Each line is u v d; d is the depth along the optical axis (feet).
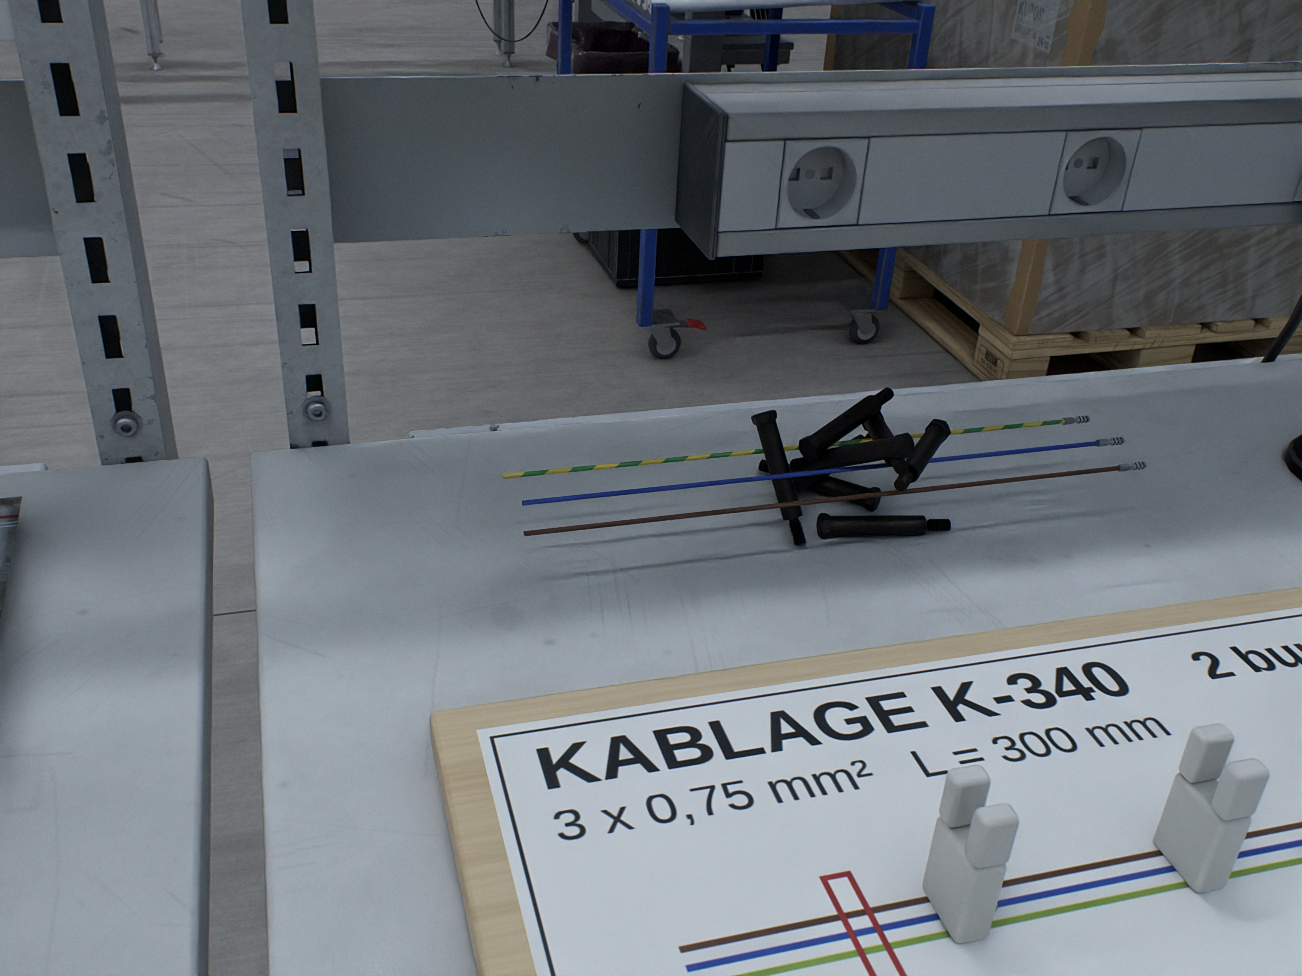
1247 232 9.101
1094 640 1.709
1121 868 1.361
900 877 1.333
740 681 1.596
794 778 1.451
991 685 1.615
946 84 2.319
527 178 2.233
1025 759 1.500
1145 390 2.512
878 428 1.969
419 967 1.266
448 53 17.764
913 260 10.245
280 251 1.979
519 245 11.409
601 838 1.358
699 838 1.365
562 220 2.291
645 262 8.918
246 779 5.555
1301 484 2.215
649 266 8.942
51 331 9.348
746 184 2.136
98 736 1.524
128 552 1.855
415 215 2.211
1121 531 2.050
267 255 10.873
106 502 1.967
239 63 16.603
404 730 1.560
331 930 1.299
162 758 1.498
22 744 1.507
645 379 9.186
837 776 1.458
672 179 2.310
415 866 1.377
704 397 8.986
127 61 16.353
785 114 2.092
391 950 1.282
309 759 1.508
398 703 1.602
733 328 10.061
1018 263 8.874
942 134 2.196
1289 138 2.399
